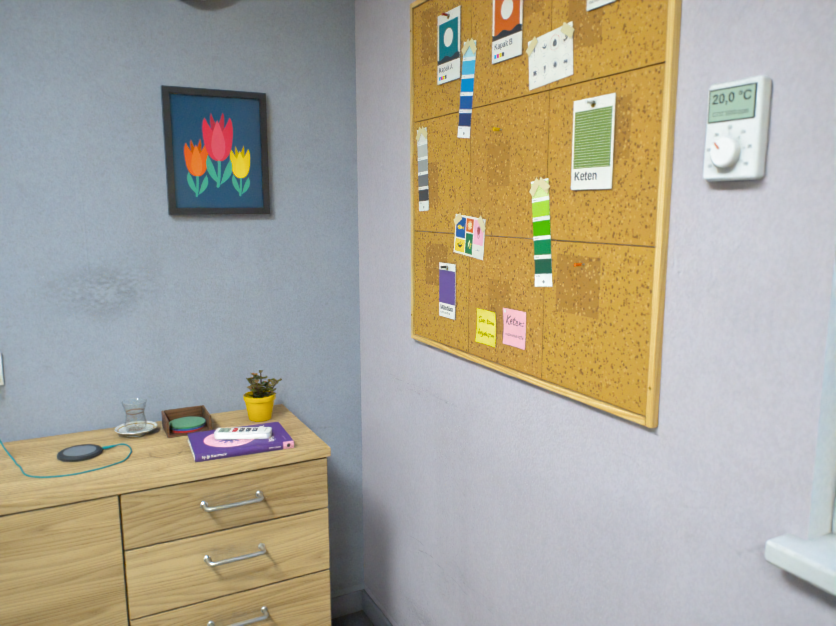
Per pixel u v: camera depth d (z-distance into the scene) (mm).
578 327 1201
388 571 2096
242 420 1894
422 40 1625
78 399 1802
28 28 1634
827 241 809
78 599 1460
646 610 1122
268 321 2011
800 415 856
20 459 1605
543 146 1250
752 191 891
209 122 1842
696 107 959
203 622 1597
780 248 863
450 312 1596
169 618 1558
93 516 1450
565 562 1305
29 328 1725
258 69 1895
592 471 1215
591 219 1151
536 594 1399
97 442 1720
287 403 2075
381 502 2103
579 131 1155
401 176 1807
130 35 1737
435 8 1559
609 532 1188
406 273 1825
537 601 1398
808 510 856
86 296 1775
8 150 1650
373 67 1912
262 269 1980
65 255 1739
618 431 1149
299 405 2094
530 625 1428
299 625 1716
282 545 1663
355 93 2035
